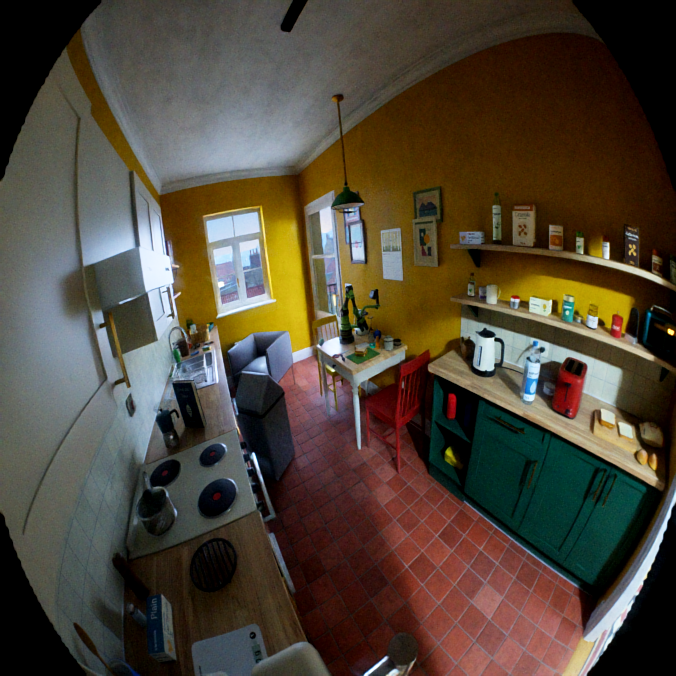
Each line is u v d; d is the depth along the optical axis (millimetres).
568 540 809
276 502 1934
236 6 700
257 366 3195
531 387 1029
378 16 931
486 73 1026
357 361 2225
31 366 163
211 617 475
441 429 1892
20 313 139
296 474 2204
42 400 182
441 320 1990
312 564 1443
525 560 1089
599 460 676
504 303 1361
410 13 878
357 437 2353
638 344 578
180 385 1244
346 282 3240
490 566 1163
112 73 630
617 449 587
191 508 816
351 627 1062
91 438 307
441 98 1395
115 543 535
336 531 1657
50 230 218
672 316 346
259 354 3598
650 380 541
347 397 3272
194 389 1260
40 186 159
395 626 1028
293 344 4448
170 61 873
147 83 932
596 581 556
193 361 2435
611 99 357
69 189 274
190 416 1300
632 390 671
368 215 2529
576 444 803
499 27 747
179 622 436
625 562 397
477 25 830
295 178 3833
